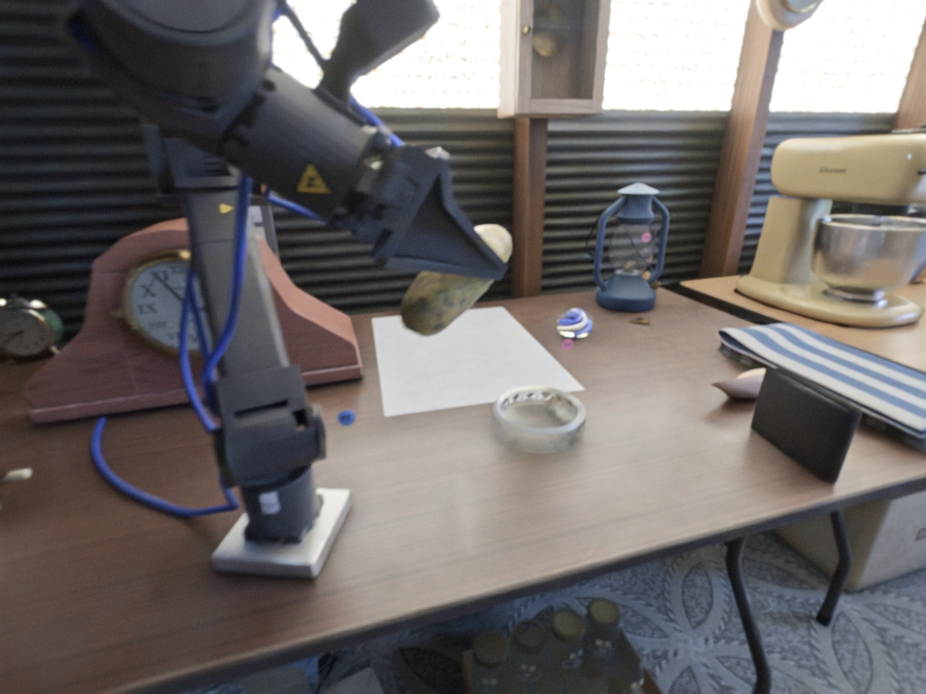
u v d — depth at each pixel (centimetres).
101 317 58.8
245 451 33.7
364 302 114.0
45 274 93.7
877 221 91.5
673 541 41.9
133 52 16.0
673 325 93.9
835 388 61.5
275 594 37.5
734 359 77.9
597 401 65.8
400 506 46.7
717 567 127.6
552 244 123.1
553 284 127.0
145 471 52.6
